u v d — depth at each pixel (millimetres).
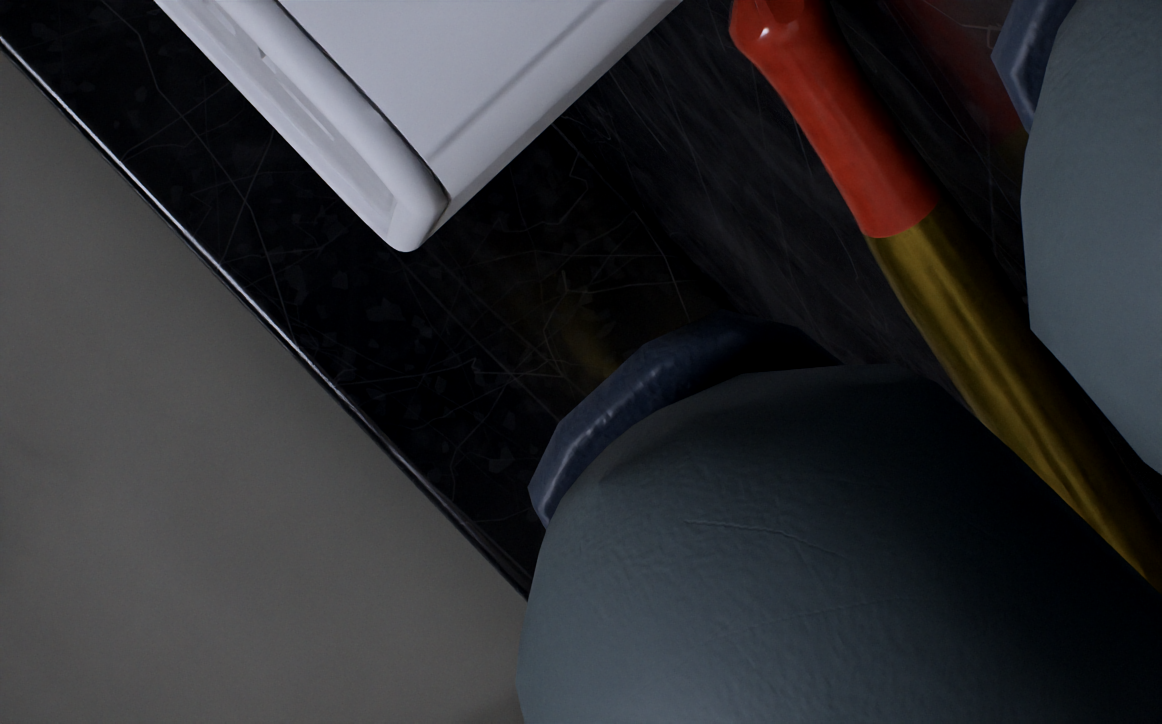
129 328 497
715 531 93
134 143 478
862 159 268
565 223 489
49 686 497
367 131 185
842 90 264
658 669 92
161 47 478
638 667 92
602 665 94
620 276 490
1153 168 76
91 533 497
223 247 480
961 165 274
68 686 498
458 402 487
